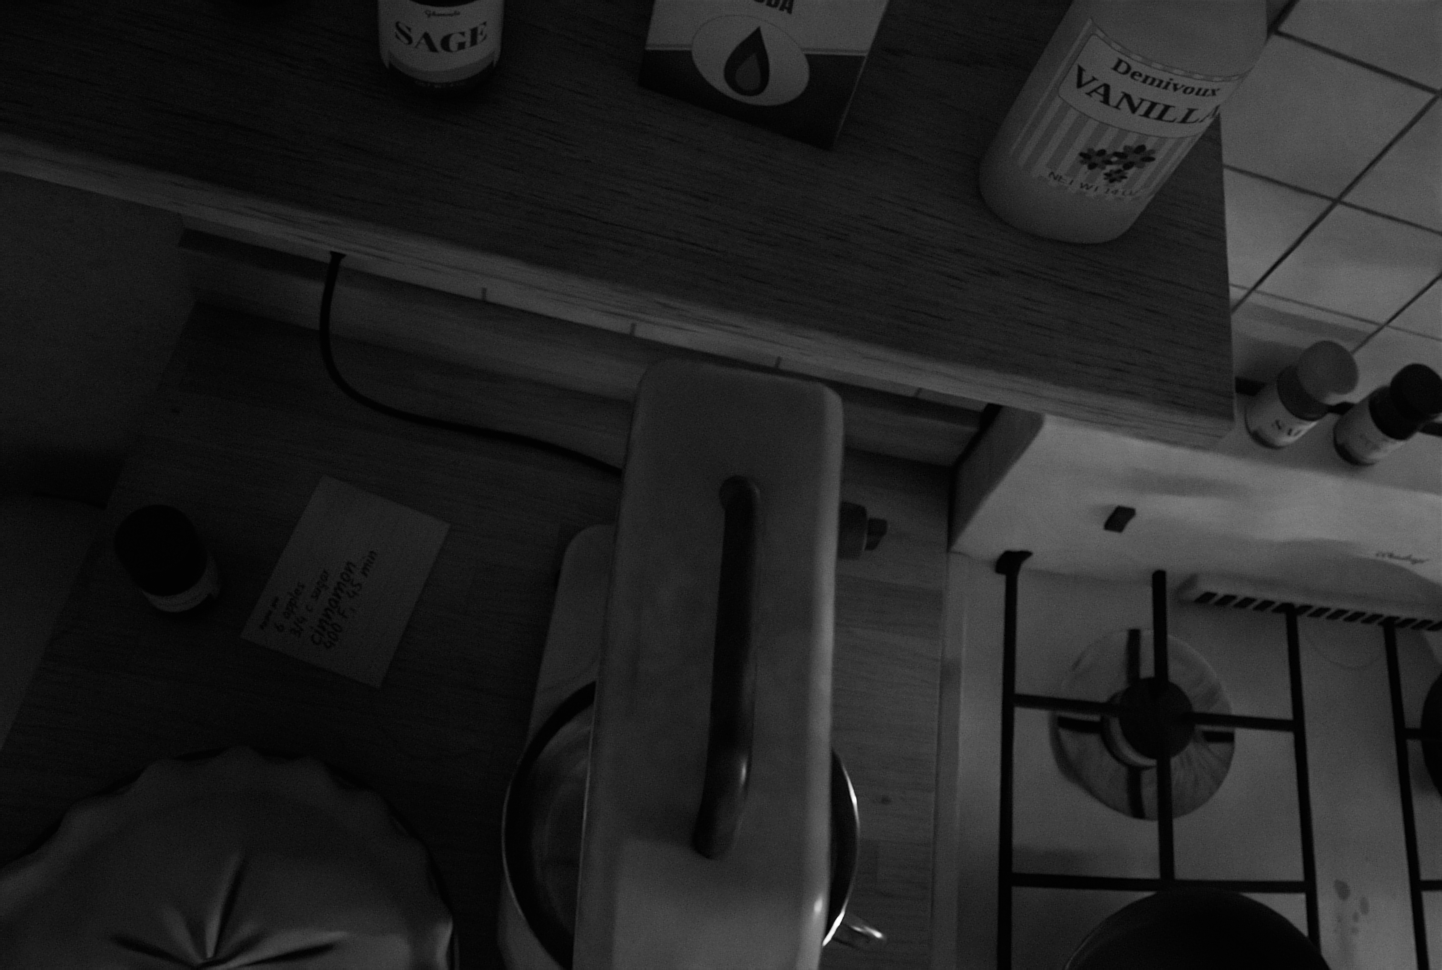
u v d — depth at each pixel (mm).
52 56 352
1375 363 960
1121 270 554
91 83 356
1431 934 1057
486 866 703
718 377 641
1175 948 901
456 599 778
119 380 894
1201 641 1104
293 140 387
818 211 490
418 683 737
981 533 996
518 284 422
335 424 787
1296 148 741
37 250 739
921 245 507
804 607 600
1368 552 1088
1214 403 542
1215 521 1011
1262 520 1017
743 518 559
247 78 387
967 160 542
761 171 485
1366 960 1013
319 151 391
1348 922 1025
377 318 801
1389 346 940
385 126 409
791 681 578
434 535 788
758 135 493
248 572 709
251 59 391
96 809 561
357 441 791
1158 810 971
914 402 966
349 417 795
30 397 910
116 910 540
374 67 417
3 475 1036
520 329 827
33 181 679
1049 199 516
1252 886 967
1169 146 497
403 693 728
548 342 840
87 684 628
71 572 924
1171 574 1090
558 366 868
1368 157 752
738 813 505
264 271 745
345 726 698
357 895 609
